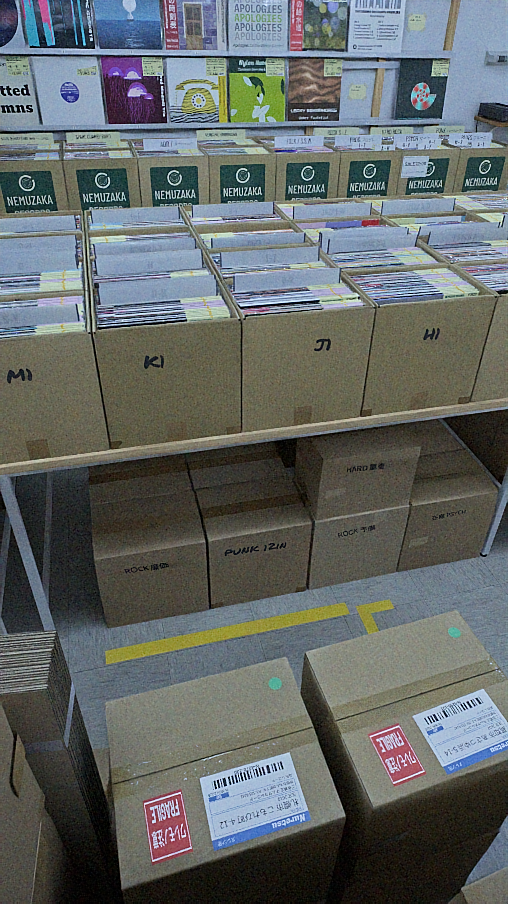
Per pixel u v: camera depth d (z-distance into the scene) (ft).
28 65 9.753
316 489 6.179
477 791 3.387
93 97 10.205
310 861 3.200
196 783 3.086
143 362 4.636
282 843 2.937
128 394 4.765
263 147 10.373
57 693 2.856
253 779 3.103
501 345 5.457
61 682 2.960
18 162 8.941
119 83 10.192
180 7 9.794
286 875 3.219
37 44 9.570
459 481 6.950
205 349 4.704
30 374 4.450
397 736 3.305
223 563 6.348
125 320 4.619
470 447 9.163
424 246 6.144
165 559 6.091
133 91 10.303
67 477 8.544
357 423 5.508
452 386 5.591
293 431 5.369
